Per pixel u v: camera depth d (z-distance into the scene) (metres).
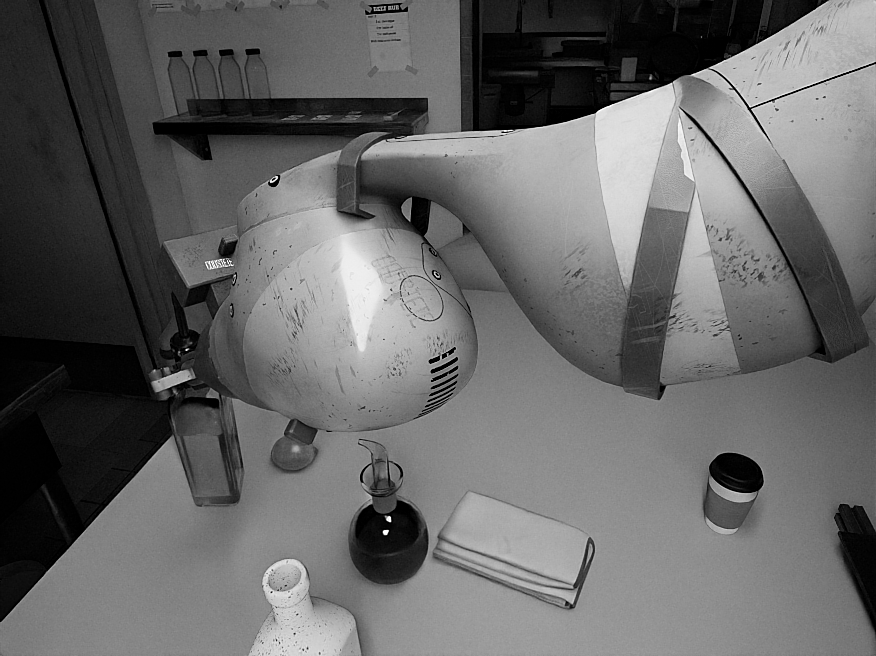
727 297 0.211
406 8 1.779
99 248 2.073
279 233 0.312
